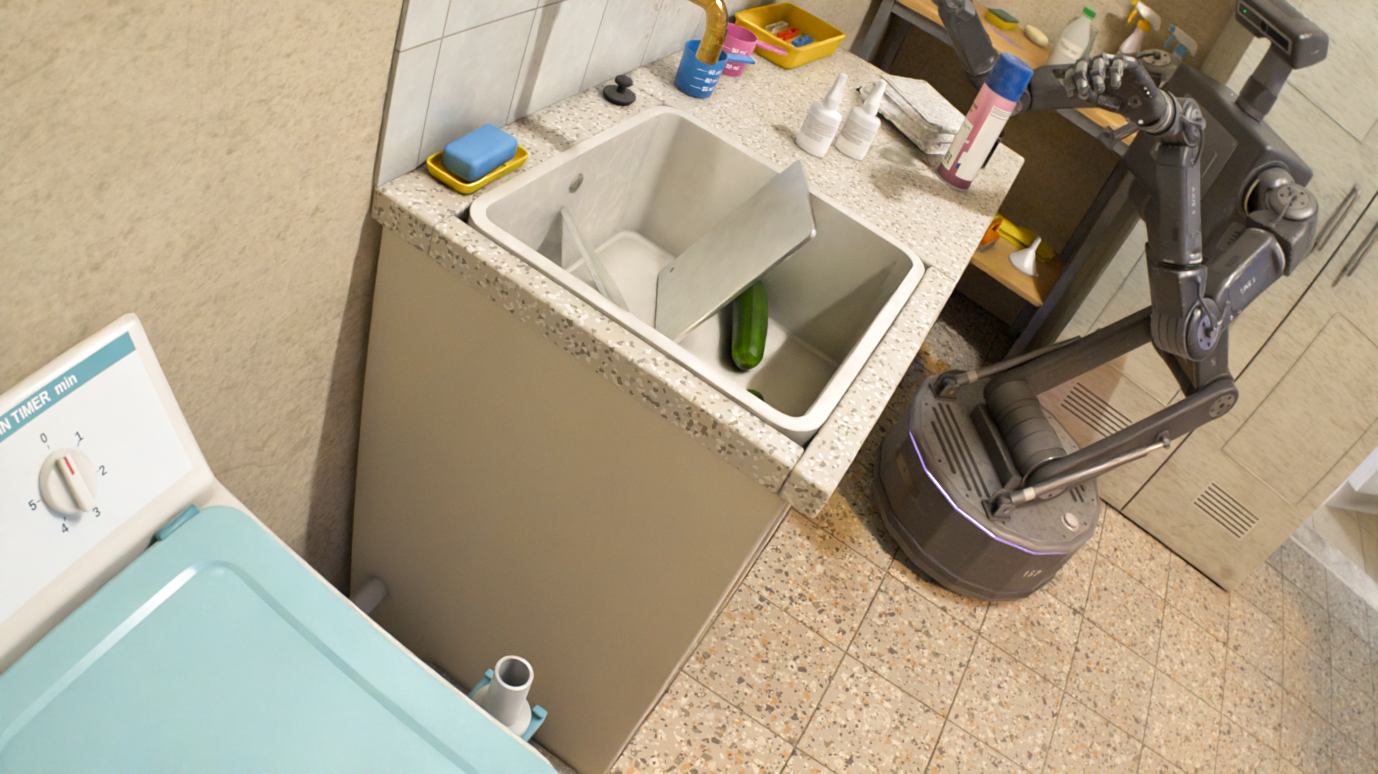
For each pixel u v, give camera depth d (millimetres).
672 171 1195
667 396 803
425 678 601
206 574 591
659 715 1521
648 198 1234
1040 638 1933
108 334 569
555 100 1067
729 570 886
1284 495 2048
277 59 626
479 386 929
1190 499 2207
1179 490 2212
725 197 1177
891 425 2268
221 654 556
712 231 1171
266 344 838
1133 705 1879
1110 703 1862
